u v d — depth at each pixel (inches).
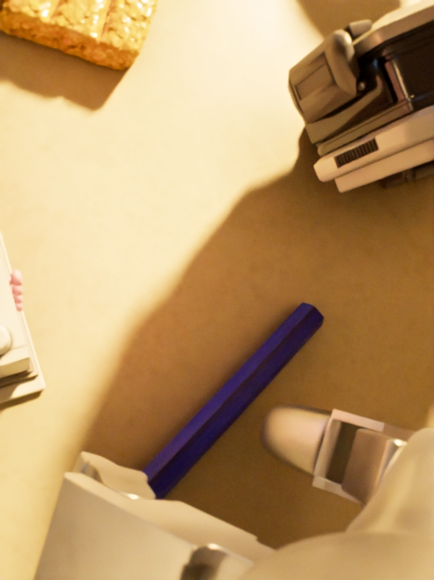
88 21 8.96
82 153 9.21
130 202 9.34
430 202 11.52
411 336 10.77
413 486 3.46
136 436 8.71
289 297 10.03
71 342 8.63
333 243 10.53
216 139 10.09
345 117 7.94
